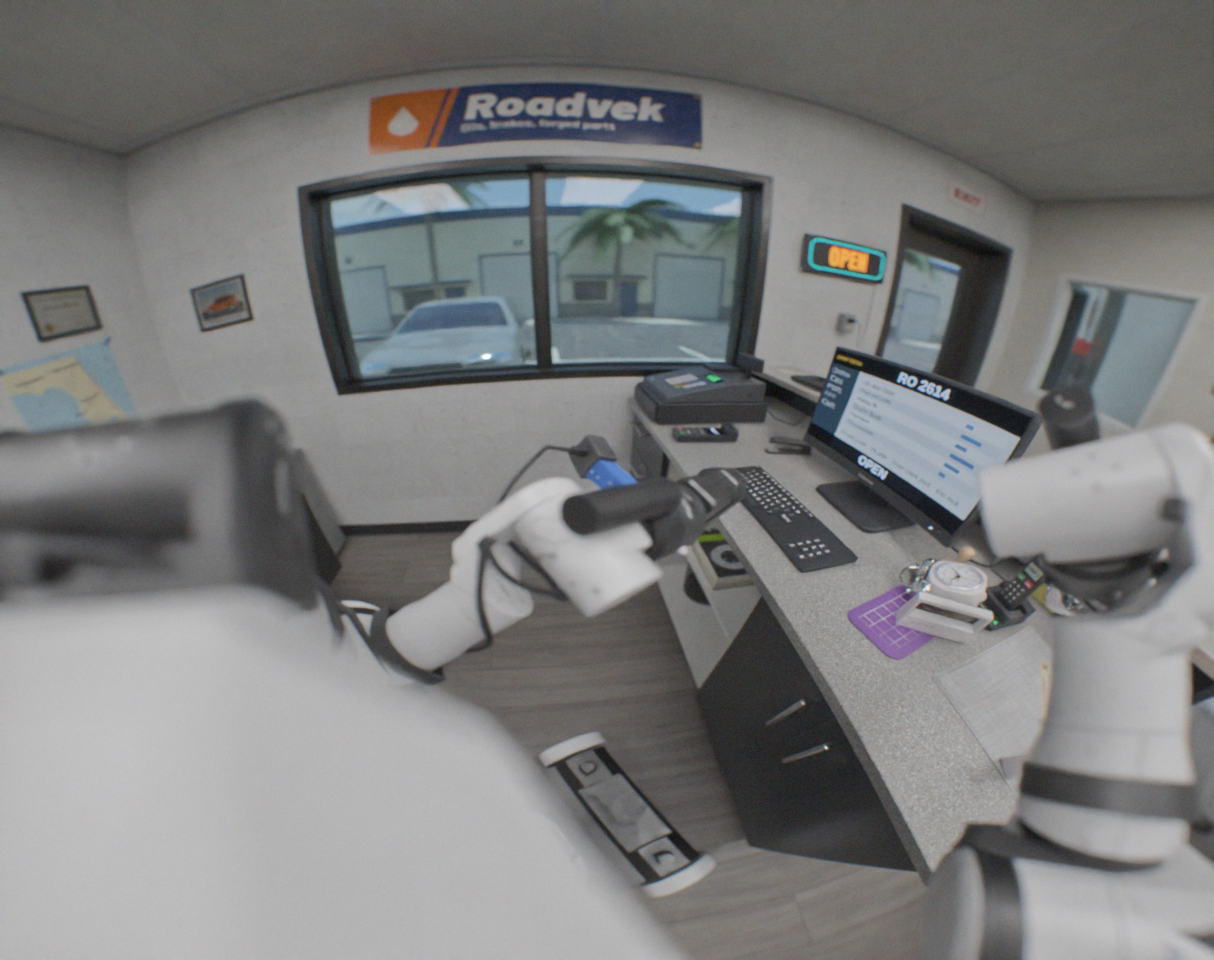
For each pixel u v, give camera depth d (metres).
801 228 1.214
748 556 0.680
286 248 1.018
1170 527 0.068
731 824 0.670
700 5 0.356
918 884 0.345
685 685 1.178
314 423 1.515
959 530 0.522
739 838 0.621
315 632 0.065
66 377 0.655
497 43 0.537
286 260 1.049
